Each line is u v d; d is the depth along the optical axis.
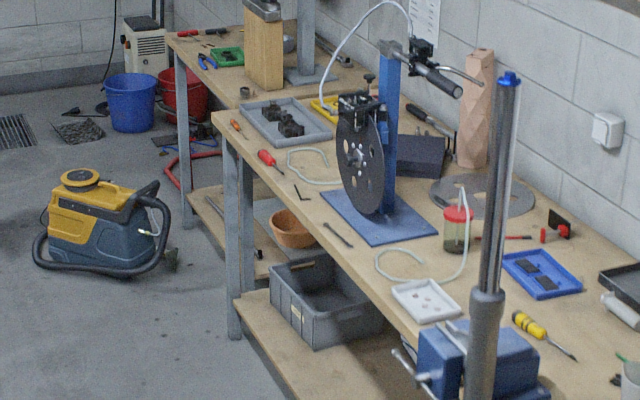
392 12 3.725
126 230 4.218
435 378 2.061
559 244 2.757
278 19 3.629
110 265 4.304
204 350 3.878
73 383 3.687
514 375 2.120
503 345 2.112
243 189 3.817
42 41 6.170
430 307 2.465
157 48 6.110
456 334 2.057
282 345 3.596
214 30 4.344
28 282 4.298
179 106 4.459
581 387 2.198
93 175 4.322
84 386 3.672
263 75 3.741
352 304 3.555
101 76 6.404
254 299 3.860
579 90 2.798
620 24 2.600
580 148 2.837
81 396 3.621
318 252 4.178
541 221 2.874
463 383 2.096
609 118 2.652
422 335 2.085
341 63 4.019
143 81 5.825
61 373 3.739
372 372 3.461
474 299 1.914
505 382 2.118
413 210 2.902
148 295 4.219
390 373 3.458
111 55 6.306
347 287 3.848
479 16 3.197
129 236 4.229
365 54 3.989
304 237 4.164
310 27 3.803
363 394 3.354
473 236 2.791
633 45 2.568
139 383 3.692
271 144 3.314
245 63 3.884
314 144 3.332
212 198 4.606
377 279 2.585
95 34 6.279
